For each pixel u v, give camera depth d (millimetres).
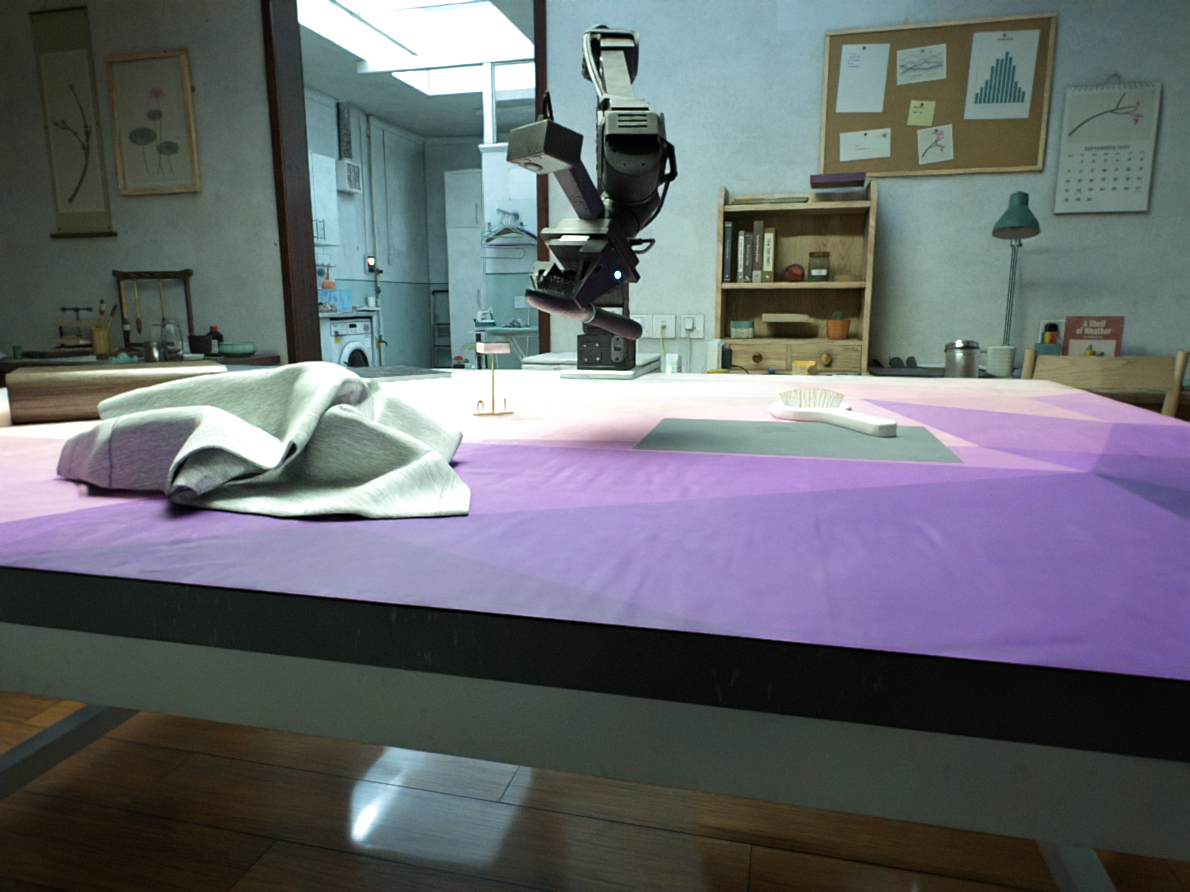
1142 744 300
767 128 2673
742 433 836
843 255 2671
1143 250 2462
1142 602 366
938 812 334
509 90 6590
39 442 799
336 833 1455
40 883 1333
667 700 345
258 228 3230
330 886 1323
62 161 3407
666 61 2715
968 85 2496
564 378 1445
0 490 595
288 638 387
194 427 575
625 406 1056
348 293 6571
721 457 709
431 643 368
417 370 1508
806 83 2617
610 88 987
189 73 3177
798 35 2597
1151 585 388
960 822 333
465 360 6124
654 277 2860
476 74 6583
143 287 3424
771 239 2551
